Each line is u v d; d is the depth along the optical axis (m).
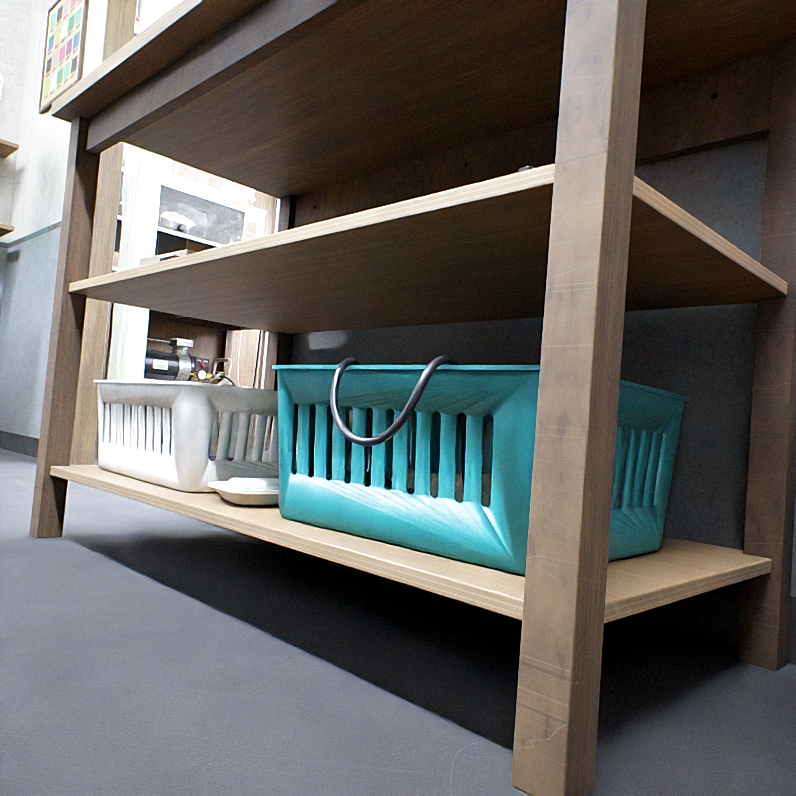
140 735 0.480
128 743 0.468
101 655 0.625
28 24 3.144
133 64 0.964
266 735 0.494
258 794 0.418
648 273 0.712
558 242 0.462
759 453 0.767
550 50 0.844
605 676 0.677
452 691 0.605
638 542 0.680
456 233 0.622
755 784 0.483
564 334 0.453
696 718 0.591
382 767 0.462
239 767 0.447
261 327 1.403
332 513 0.691
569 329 0.450
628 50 0.458
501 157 1.083
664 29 0.785
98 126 1.127
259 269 0.844
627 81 0.459
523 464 0.542
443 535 0.595
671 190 0.920
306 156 1.245
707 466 0.856
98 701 0.529
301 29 0.744
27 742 0.460
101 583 0.872
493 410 0.561
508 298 0.899
